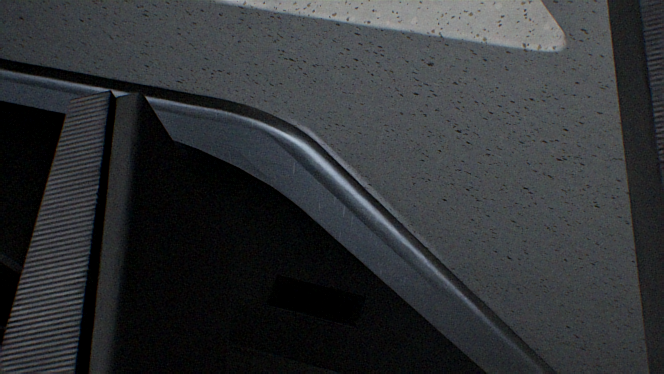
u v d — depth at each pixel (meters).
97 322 0.109
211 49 0.595
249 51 0.583
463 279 0.748
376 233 0.721
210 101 0.644
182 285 0.120
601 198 0.589
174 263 0.119
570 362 0.812
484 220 0.660
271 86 0.608
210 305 0.124
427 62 0.534
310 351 1.064
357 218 0.712
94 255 0.112
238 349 1.090
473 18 0.507
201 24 0.576
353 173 0.666
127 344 0.109
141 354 0.111
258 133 0.655
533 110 0.538
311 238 1.092
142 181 0.116
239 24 0.563
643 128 0.104
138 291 0.112
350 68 0.563
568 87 0.511
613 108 0.513
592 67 0.492
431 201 0.662
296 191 0.708
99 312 0.109
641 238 0.100
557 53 0.492
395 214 0.696
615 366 0.788
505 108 0.545
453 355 1.021
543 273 0.695
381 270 0.774
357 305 1.059
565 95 0.518
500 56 0.509
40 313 0.110
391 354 1.039
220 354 0.124
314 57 0.566
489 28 0.504
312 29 0.544
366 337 1.050
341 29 0.535
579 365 0.811
